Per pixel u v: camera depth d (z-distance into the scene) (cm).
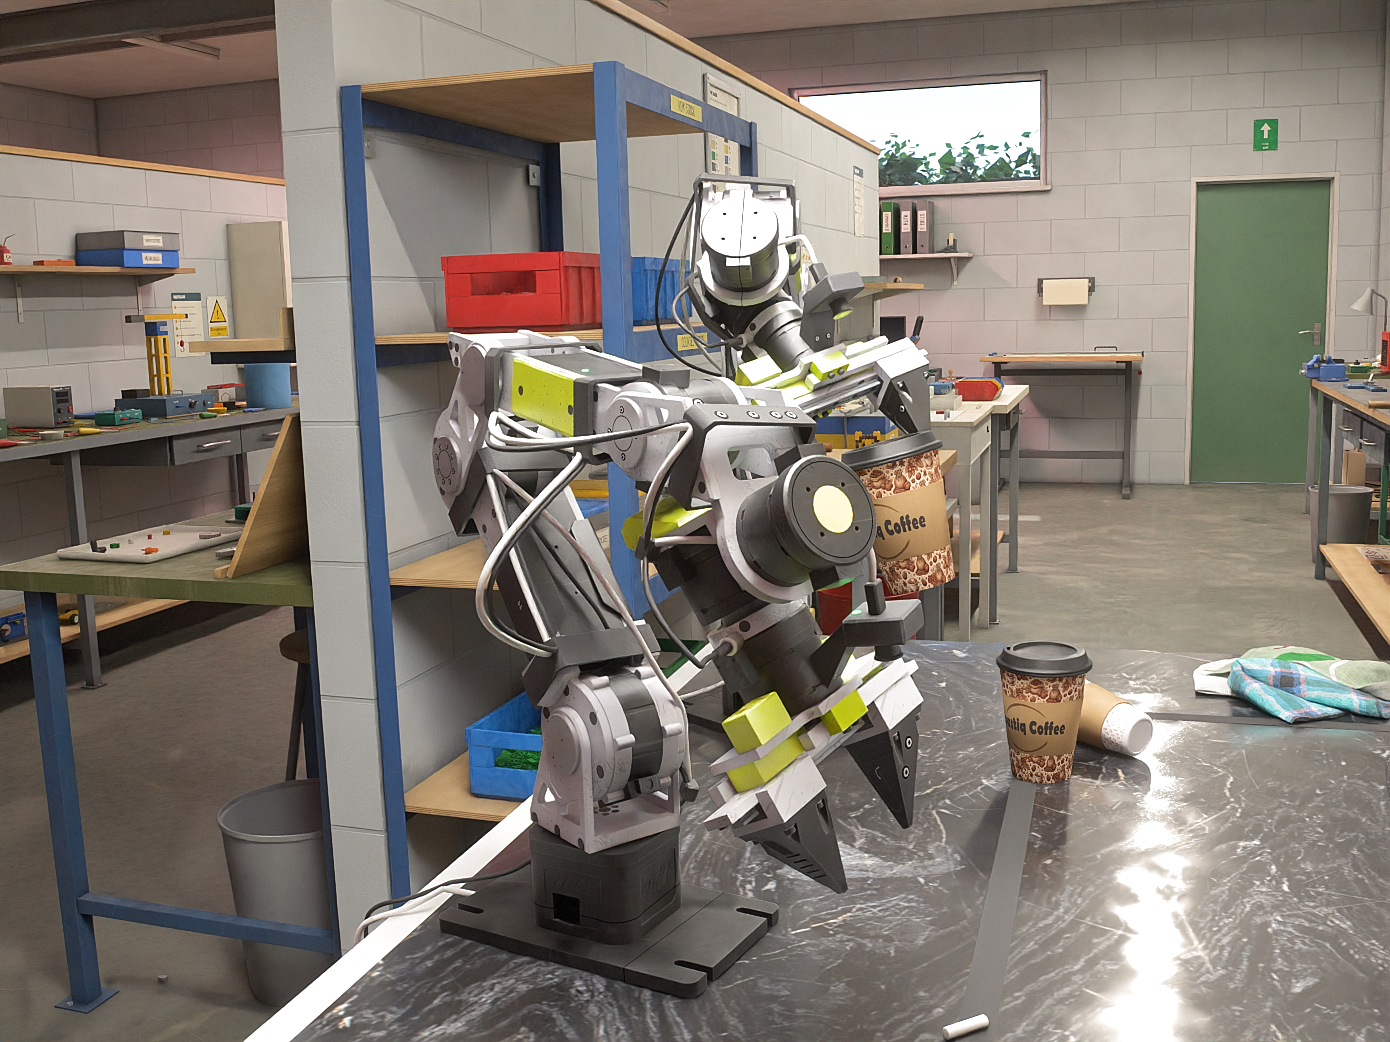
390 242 216.8
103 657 515.4
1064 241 901.4
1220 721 134.2
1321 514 591.5
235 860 246.3
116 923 286.4
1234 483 901.2
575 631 90.4
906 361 110.1
